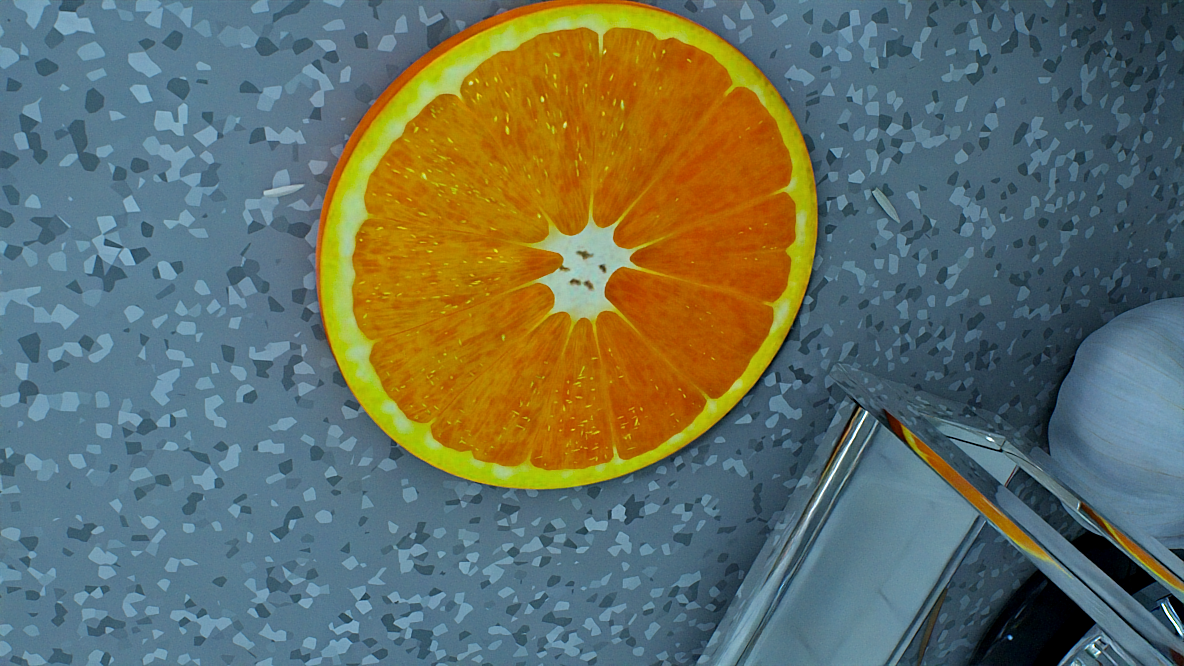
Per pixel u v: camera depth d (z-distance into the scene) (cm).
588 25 13.5
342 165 13.4
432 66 13.1
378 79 13.6
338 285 13.9
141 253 13.5
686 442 17.0
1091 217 18.8
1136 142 18.4
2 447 14.0
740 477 18.6
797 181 15.6
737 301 16.1
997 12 16.2
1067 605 22.1
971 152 17.2
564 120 14.0
